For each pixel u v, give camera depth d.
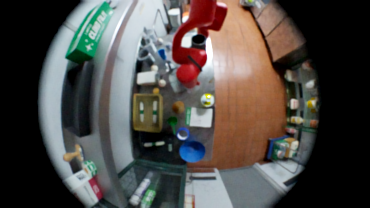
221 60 1.522
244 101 1.429
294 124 1.105
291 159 0.869
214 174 1.251
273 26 0.899
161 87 0.698
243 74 1.453
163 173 0.520
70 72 0.184
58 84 0.152
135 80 0.660
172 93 0.684
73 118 0.192
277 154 0.990
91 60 0.193
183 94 0.673
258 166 1.165
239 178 1.096
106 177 0.165
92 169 0.157
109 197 0.163
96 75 0.182
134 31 0.583
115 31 0.188
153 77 0.627
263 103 1.366
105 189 0.166
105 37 0.192
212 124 0.634
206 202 0.693
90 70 0.175
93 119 0.176
